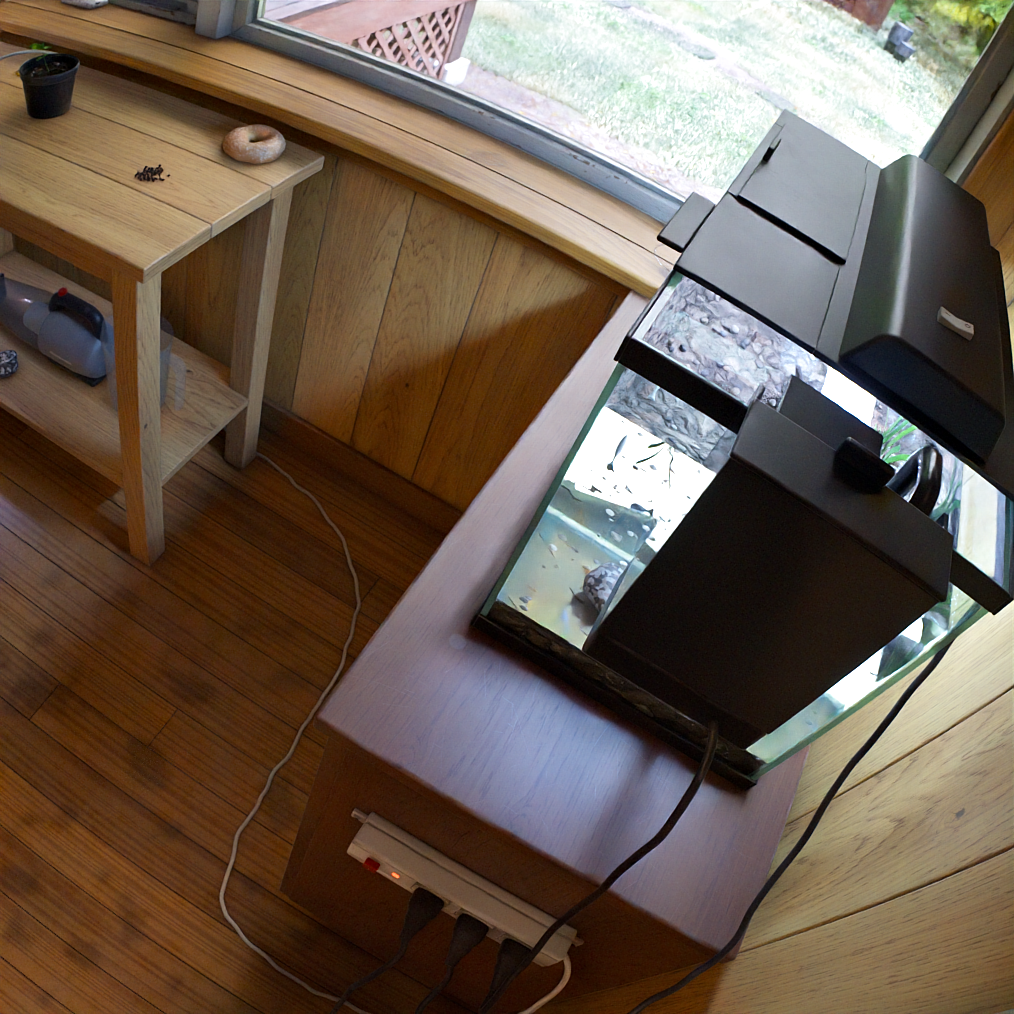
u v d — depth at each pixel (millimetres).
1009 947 349
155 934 1142
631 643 493
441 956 1003
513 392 1321
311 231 1267
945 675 595
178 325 1584
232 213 967
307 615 1481
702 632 457
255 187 1001
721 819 651
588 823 624
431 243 1184
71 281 1499
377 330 1360
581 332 1177
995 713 495
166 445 1349
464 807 610
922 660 482
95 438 1323
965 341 466
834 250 543
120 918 1140
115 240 893
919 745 578
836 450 416
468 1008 1195
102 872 1168
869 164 696
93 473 1522
